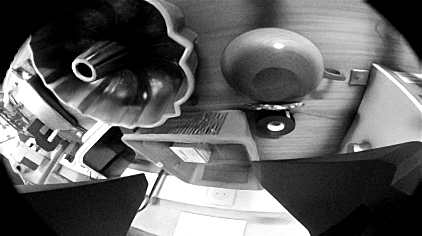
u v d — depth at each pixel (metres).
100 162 0.333
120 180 0.063
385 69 0.136
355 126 0.247
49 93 0.368
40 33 0.104
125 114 0.250
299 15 0.135
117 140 0.377
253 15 0.150
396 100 0.119
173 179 0.563
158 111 0.239
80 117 0.455
